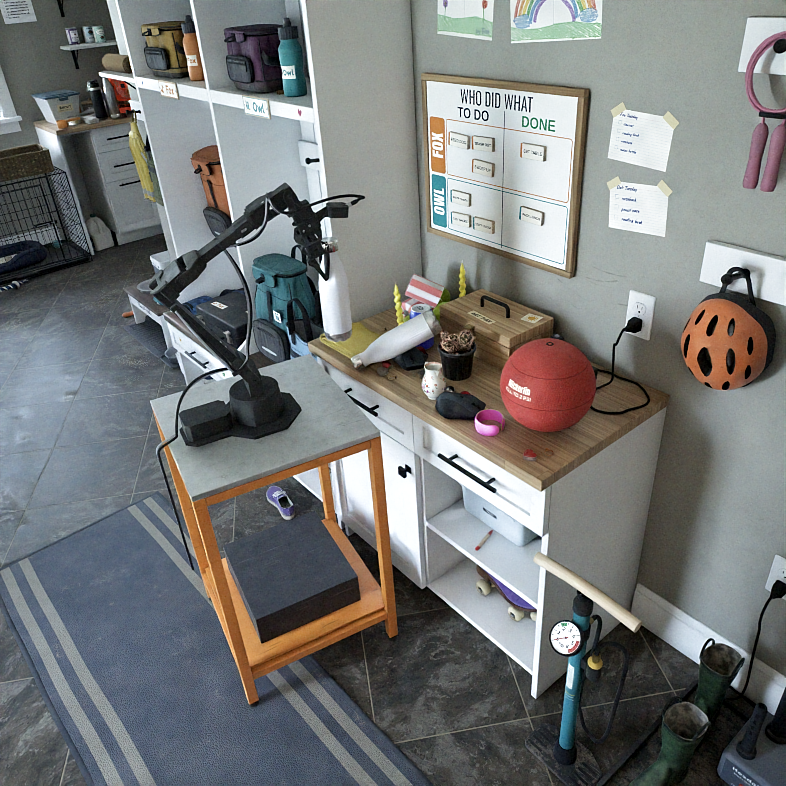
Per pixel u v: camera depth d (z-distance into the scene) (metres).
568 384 1.467
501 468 1.602
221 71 2.258
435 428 1.754
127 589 2.354
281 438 1.701
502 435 1.618
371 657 2.069
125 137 5.052
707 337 1.436
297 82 1.997
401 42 1.919
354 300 2.164
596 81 1.554
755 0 1.250
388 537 1.888
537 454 1.550
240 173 2.433
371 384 1.876
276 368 1.998
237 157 2.404
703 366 1.502
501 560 1.874
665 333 1.665
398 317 1.993
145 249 5.267
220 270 3.222
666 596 2.001
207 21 2.172
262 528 2.573
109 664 2.101
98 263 5.072
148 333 4.012
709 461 1.707
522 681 1.970
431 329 1.843
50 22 4.928
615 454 1.658
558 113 1.643
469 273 2.128
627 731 1.827
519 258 1.913
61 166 4.958
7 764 1.856
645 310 1.674
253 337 2.729
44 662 2.122
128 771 1.814
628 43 1.463
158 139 2.821
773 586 1.659
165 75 2.576
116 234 5.345
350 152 1.949
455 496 2.071
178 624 2.213
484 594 2.092
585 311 1.831
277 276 2.419
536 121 1.701
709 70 1.358
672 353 1.671
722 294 1.451
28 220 5.318
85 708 1.979
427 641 2.105
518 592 1.786
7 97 4.919
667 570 1.958
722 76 1.343
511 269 1.983
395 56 1.924
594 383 1.518
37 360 3.830
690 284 1.565
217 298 2.983
